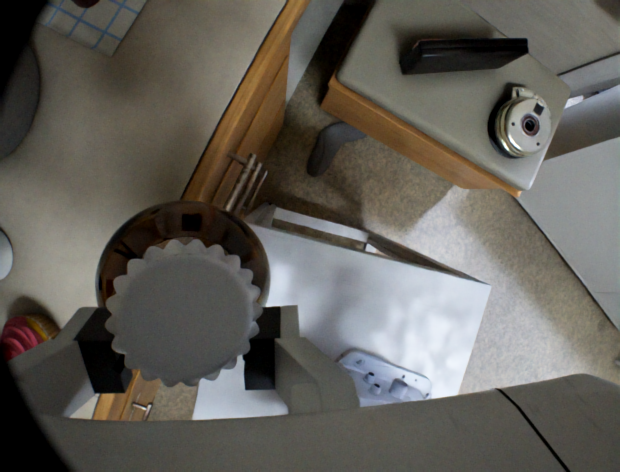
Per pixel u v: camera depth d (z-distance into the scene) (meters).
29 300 0.296
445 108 0.870
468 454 0.051
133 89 0.309
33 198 0.291
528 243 1.531
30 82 0.260
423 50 0.705
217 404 0.460
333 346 0.499
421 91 0.849
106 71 0.300
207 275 0.070
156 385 0.930
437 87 0.859
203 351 0.068
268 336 0.086
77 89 0.294
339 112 1.107
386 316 0.517
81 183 0.304
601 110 1.099
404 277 0.520
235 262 0.077
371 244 1.124
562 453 0.052
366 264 0.501
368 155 1.295
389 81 0.824
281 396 0.089
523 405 0.062
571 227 1.307
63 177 0.298
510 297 1.531
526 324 1.572
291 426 0.053
